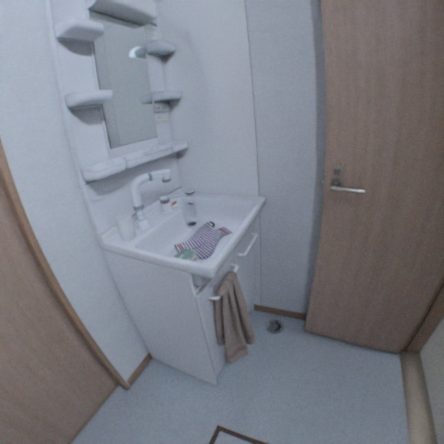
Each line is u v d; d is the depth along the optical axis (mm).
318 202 1024
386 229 810
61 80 571
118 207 896
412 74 541
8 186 505
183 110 1089
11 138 496
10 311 567
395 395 803
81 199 763
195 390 1014
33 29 461
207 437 789
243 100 953
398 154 679
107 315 910
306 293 1279
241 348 966
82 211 773
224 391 1001
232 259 972
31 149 561
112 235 867
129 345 1040
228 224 1147
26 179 561
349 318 1077
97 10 596
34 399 603
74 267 754
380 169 737
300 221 1104
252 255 1255
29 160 561
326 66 679
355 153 765
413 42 493
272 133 973
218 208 1162
